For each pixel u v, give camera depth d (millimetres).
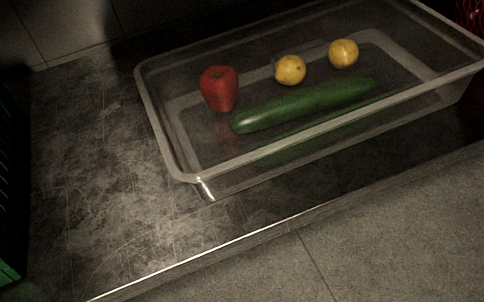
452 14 820
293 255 782
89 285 578
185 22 1073
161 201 661
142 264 588
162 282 594
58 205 688
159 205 656
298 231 816
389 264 742
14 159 724
